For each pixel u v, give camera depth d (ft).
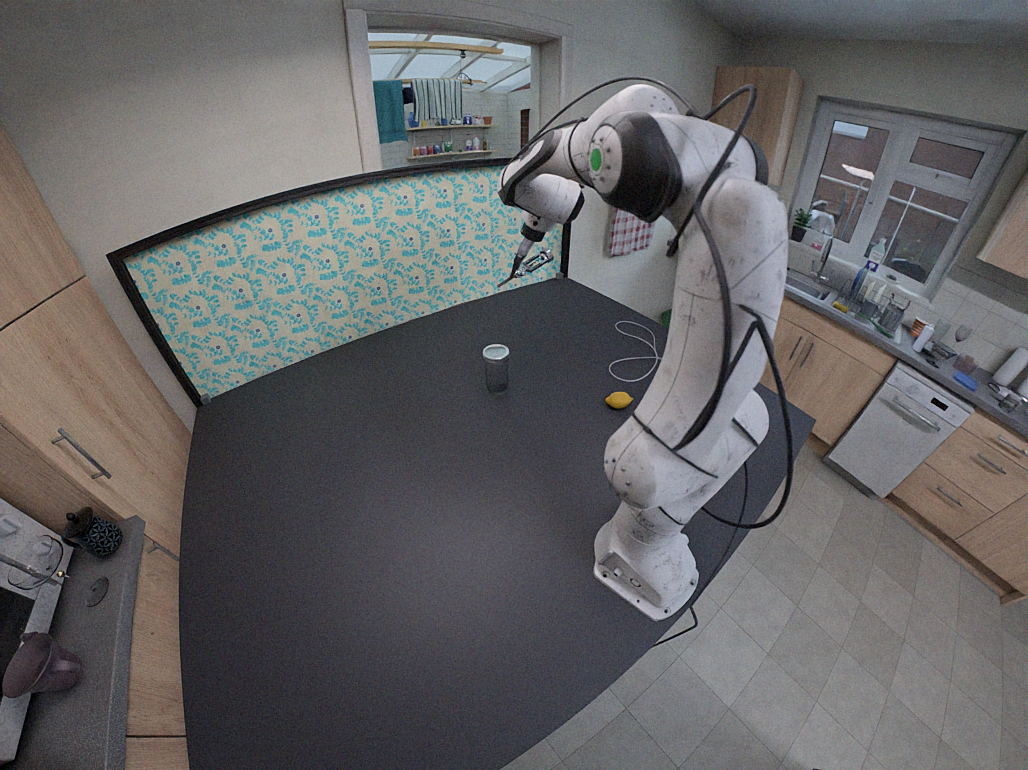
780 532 4.514
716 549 1.918
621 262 6.476
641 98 0.945
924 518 3.782
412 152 10.997
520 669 1.459
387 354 3.721
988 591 2.713
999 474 2.532
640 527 1.512
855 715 2.228
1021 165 1.940
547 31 3.051
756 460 2.465
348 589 1.768
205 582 1.641
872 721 2.106
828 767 1.905
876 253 4.499
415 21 2.493
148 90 1.511
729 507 2.154
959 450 3.049
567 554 1.985
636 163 0.809
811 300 4.783
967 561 3.083
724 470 1.153
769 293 0.777
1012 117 1.799
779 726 2.412
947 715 1.810
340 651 1.472
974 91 2.038
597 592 1.783
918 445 3.568
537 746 2.670
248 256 2.734
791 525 4.577
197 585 1.612
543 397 3.133
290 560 1.870
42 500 1.207
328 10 1.934
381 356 3.693
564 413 2.968
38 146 1.171
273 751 0.996
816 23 3.006
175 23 1.340
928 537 3.726
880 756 1.794
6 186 1.006
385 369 3.501
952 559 3.321
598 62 3.666
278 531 2.025
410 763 1.063
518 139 12.135
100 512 1.538
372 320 4.013
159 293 2.314
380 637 1.562
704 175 0.799
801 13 2.902
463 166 3.442
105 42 1.118
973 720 1.640
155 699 1.150
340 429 2.823
